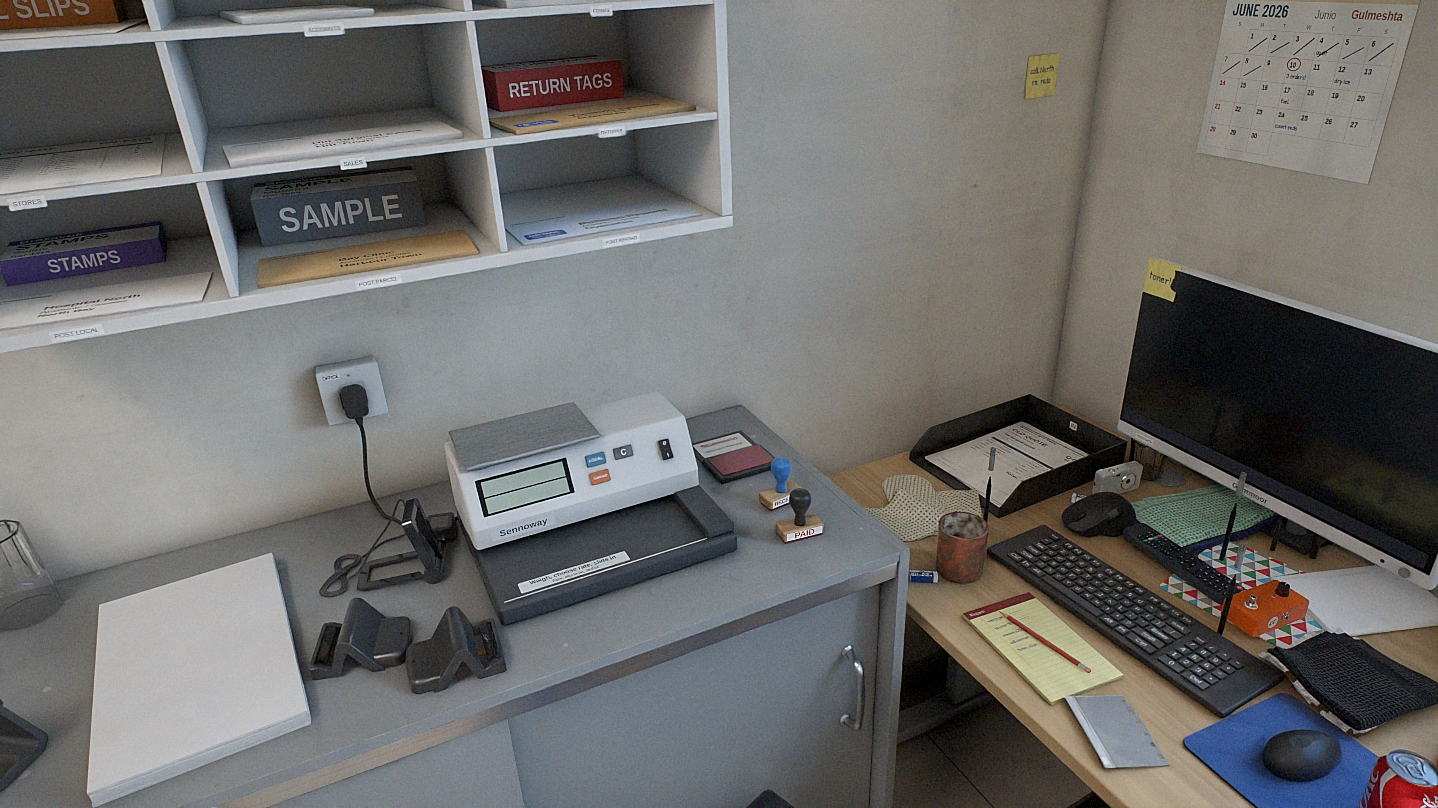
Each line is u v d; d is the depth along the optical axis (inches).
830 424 71.89
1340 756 44.57
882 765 58.10
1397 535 49.32
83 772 38.40
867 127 62.74
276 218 44.38
